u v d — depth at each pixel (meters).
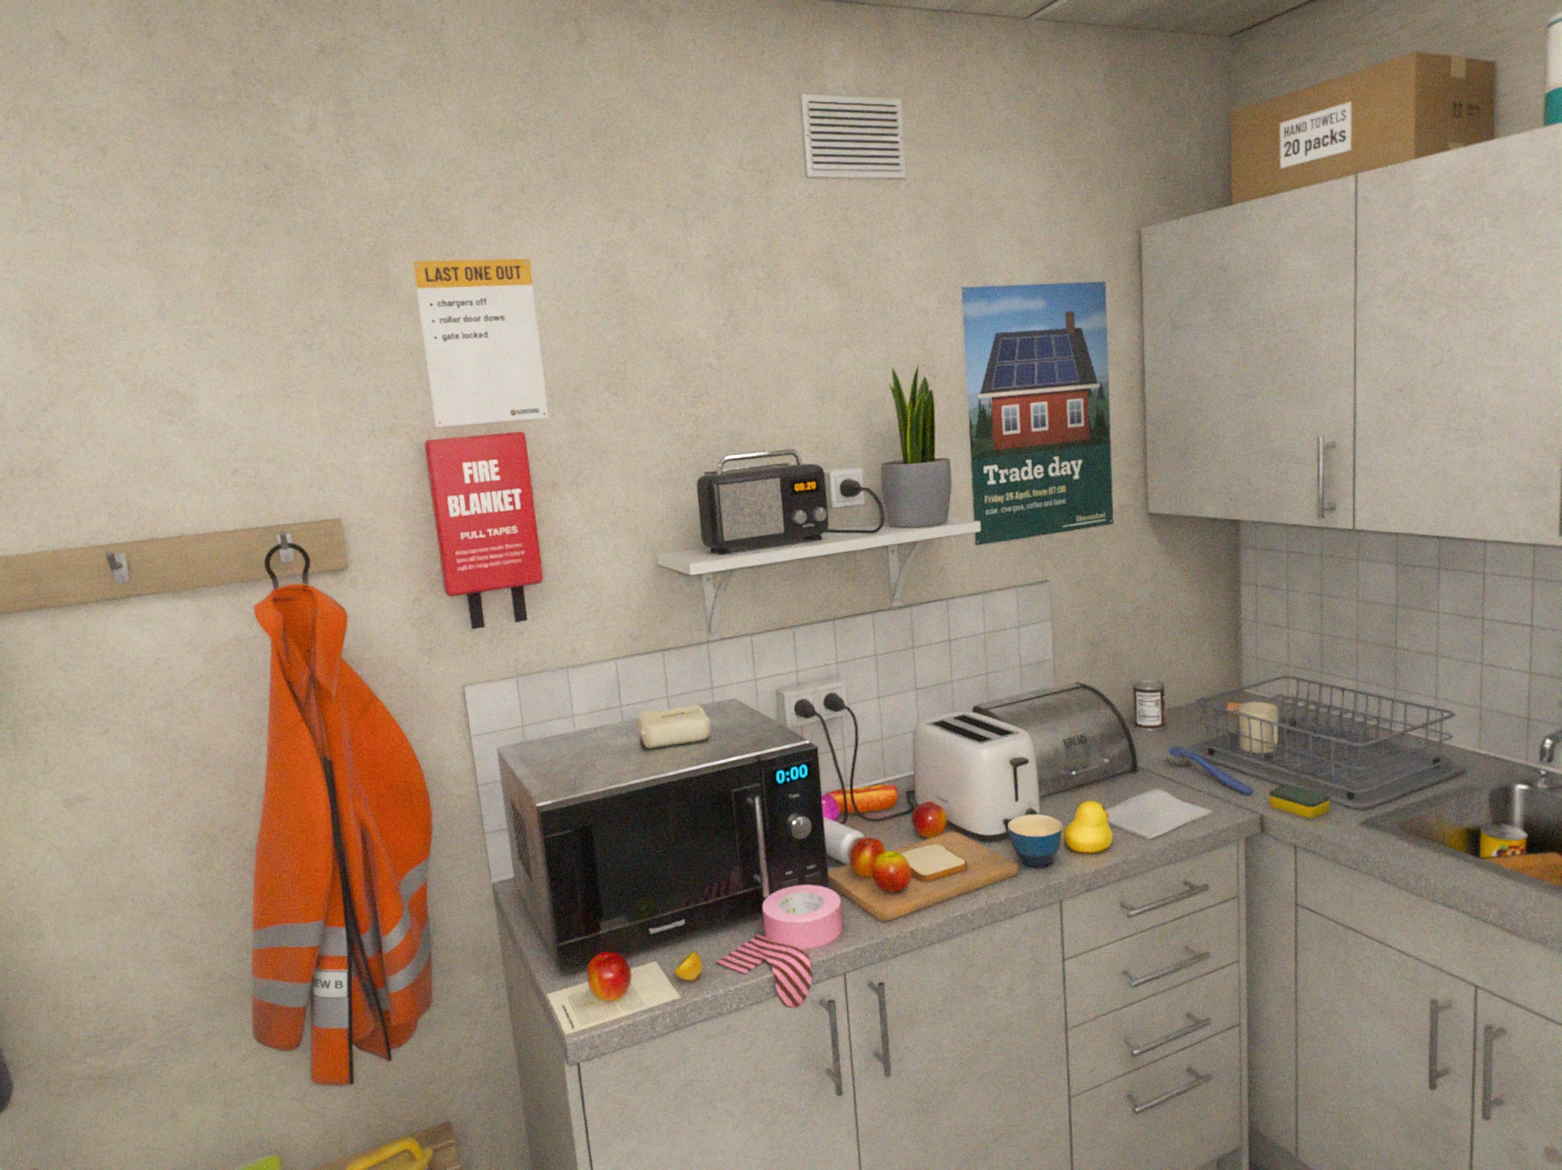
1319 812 2.084
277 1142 1.995
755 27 2.138
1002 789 2.081
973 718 2.261
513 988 2.023
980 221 2.416
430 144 1.906
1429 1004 1.890
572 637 2.124
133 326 1.746
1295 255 2.213
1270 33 2.564
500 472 1.985
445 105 1.909
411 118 1.888
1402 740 2.453
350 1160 2.016
